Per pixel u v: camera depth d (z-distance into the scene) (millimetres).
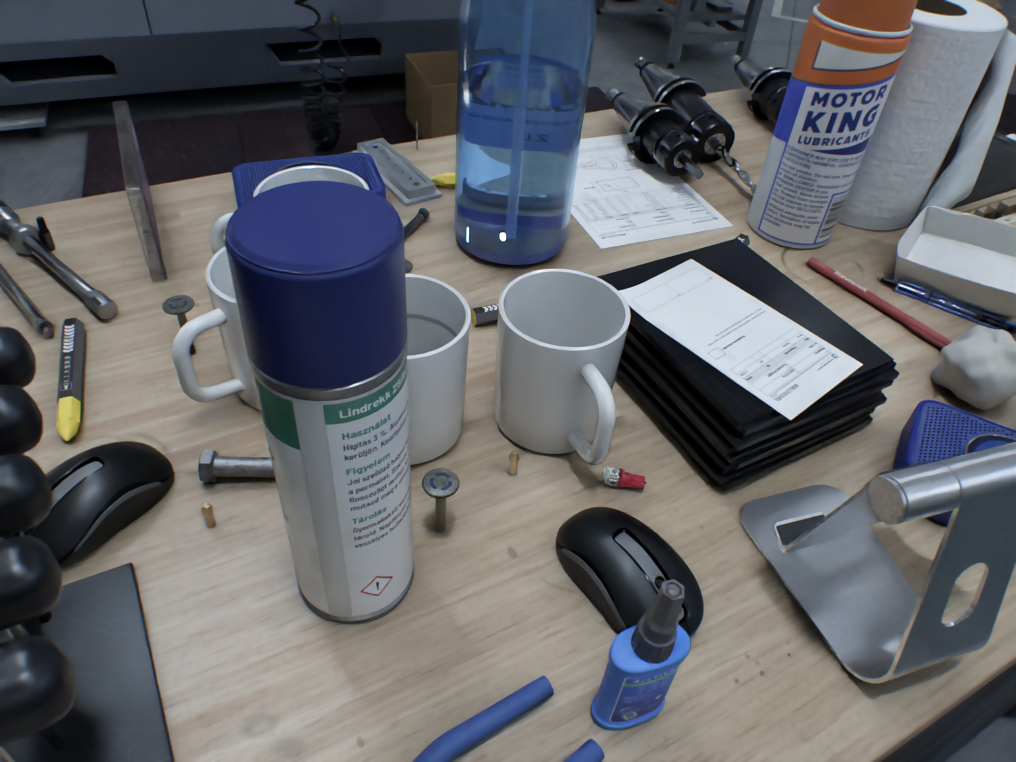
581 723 374
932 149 706
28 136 2610
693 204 771
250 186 671
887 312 650
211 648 388
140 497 435
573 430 488
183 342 446
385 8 2673
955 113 686
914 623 357
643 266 565
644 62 940
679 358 489
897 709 391
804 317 533
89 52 2440
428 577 429
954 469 327
